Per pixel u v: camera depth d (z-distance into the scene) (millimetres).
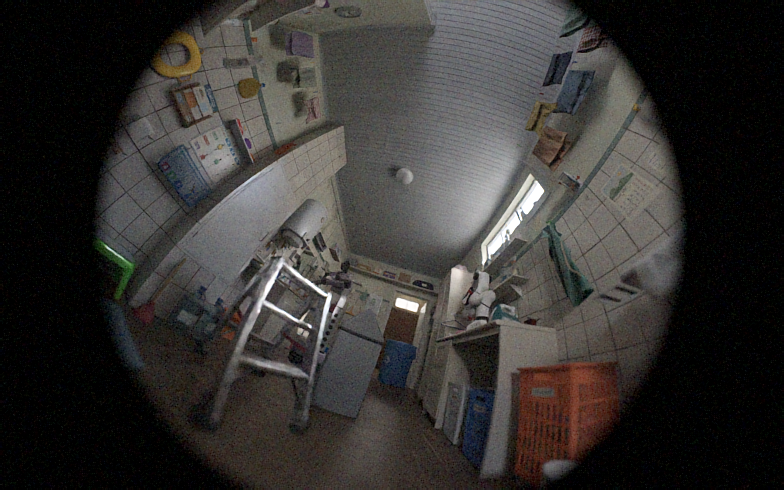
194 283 683
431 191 2383
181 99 401
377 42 1108
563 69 520
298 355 1490
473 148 1720
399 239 3476
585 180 712
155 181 450
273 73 933
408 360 2654
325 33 1056
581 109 662
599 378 247
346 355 988
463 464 383
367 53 1217
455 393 925
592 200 651
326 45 1180
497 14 609
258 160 1207
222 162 883
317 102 1416
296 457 265
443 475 311
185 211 700
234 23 351
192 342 525
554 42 569
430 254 3534
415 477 298
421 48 1077
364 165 2390
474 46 916
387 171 2357
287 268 786
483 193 2108
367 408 1018
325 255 3118
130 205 329
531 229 1334
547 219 1117
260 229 1223
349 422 686
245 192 984
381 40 1088
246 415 342
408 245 3535
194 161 671
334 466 286
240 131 856
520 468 210
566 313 693
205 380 360
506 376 592
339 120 1930
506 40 761
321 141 1667
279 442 300
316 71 1359
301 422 422
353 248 4375
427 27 893
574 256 757
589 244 646
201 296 737
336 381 862
